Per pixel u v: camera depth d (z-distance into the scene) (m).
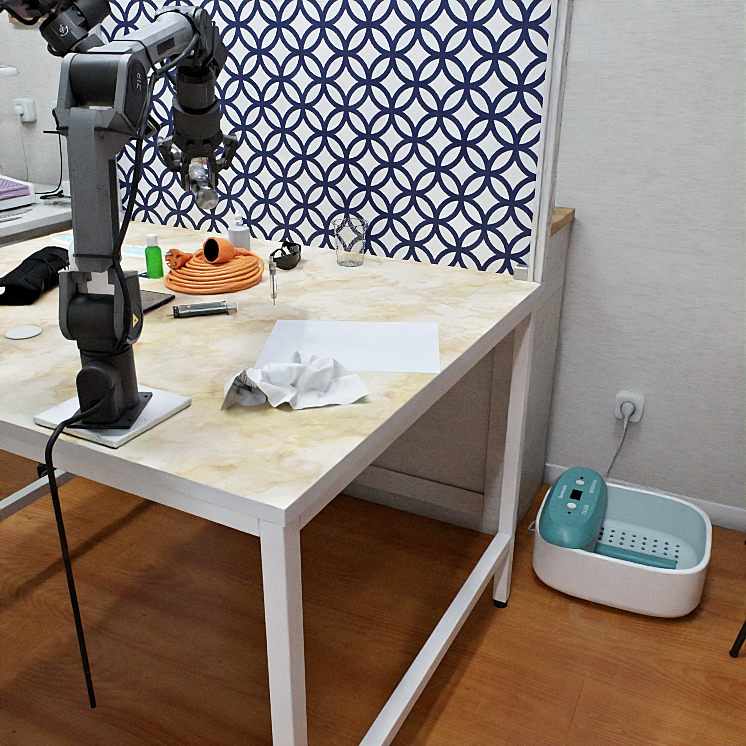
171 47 1.064
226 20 1.732
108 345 0.957
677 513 2.080
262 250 1.801
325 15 1.620
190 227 1.989
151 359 1.194
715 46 1.824
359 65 1.624
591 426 2.304
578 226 2.113
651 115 1.936
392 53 1.582
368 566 2.047
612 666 1.729
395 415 1.037
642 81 1.918
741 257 1.960
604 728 1.574
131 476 0.921
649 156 1.972
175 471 0.889
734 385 2.079
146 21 1.832
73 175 0.906
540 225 1.541
